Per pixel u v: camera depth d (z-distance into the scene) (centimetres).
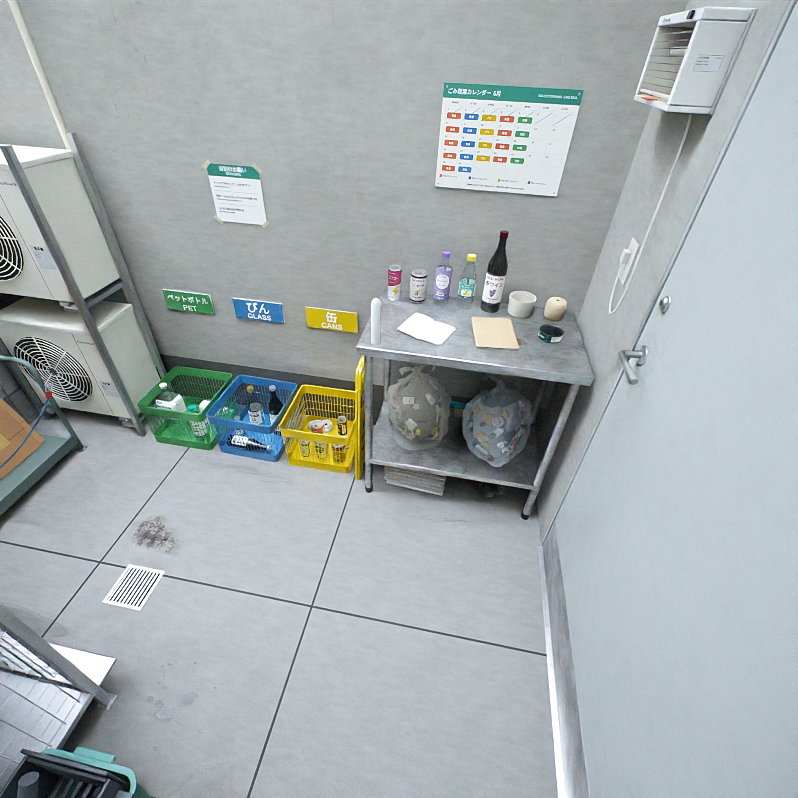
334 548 174.2
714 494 74.0
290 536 177.7
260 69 139.5
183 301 202.4
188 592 158.2
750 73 80.8
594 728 106.5
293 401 206.0
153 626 148.7
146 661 140.3
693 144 98.7
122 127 158.7
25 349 196.5
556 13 118.7
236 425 195.9
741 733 60.8
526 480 176.3
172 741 124.6
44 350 194.6
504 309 169.2
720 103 89.8
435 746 125.9
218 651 143.4
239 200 167.5
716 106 91.2
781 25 73.9
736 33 83.8
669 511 87.2
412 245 166.5
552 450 160.2
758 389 67.2
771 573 59.6
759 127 76.3
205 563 167.2
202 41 137.6
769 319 67.0
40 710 119.0
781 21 74.1
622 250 134.2
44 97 157.1
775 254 67.8
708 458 77.1
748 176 77.4
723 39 84.7
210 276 191.9
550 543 166.3
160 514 183.6
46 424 223.1
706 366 81.8
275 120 148.0
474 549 176.1
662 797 76.2
